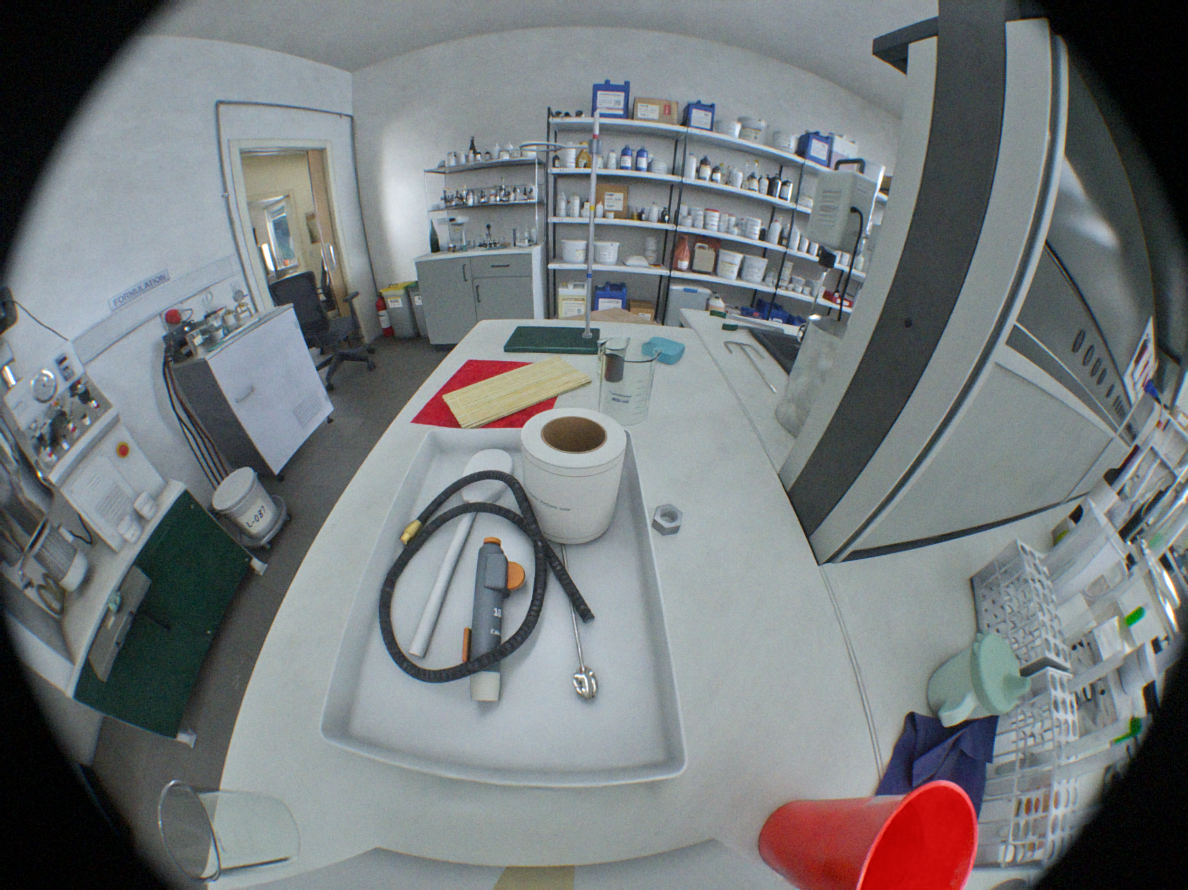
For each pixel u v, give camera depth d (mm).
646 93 1726
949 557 281
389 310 2737
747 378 624
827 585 277
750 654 230
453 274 2187
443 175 2165
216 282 992
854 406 262
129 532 320
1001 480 223
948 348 147
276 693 146
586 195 2380
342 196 1934
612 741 176
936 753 100
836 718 171
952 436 177
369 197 2184
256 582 903
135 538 341
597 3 972
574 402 515
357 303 2583
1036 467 209
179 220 573
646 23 1197
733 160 2073
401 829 99
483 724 178
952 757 94
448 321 2451
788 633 241
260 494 999
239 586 856
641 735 180
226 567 740
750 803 130
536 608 241
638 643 239
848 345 267
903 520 258
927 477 211
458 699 190
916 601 244
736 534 332
